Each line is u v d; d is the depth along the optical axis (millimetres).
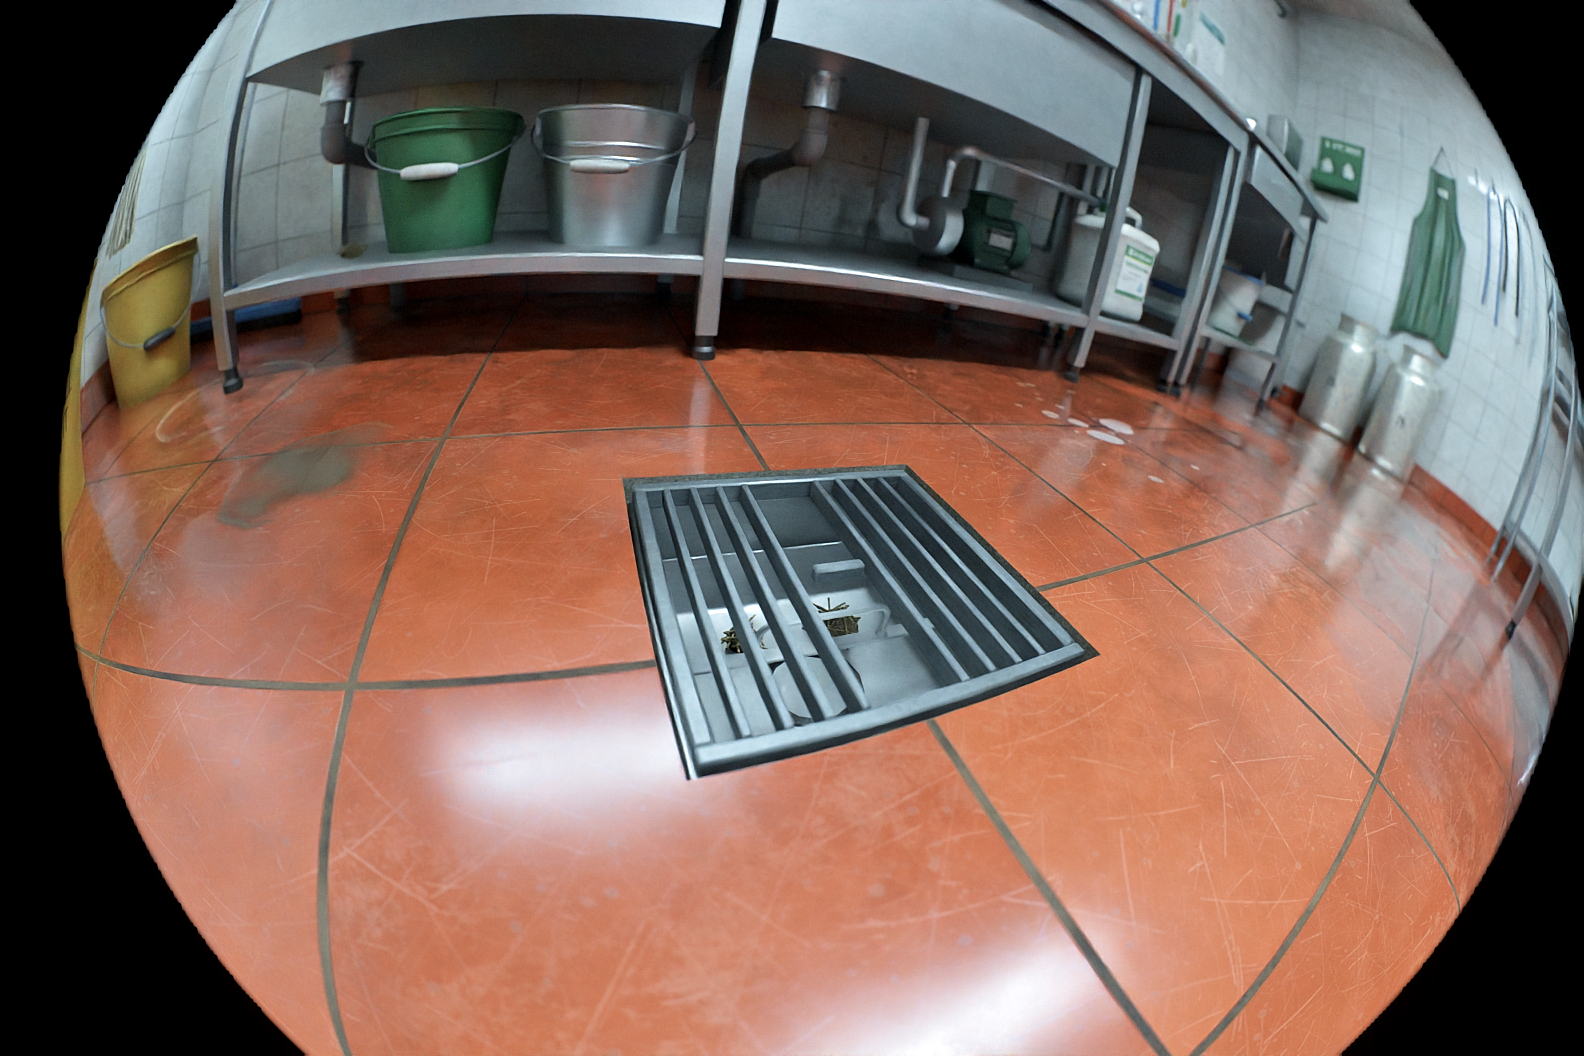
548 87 881
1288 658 365
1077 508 562
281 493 329
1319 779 241
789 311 1254
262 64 251
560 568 344
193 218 522
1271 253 1630
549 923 151
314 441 413
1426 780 209
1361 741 268
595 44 613
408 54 479
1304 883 171
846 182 1280
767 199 1232
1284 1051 71
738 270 753
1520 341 750
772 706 288
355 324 800
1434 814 172
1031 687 318
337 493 352
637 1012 129
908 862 208
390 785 177
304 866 118
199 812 94
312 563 278
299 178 689
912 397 802
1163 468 748
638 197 735
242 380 490
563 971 135
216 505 283
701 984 145
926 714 299
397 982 99
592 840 191
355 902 120
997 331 1578
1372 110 1218
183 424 368
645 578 386
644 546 387
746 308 1214
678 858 194
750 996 144
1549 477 630
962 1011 143
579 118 619
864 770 252
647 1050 115
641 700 266
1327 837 196
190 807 91
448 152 559
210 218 325
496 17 430
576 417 557
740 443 563
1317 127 1616
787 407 677
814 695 294
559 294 1139
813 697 294
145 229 319
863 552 433
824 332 1102
